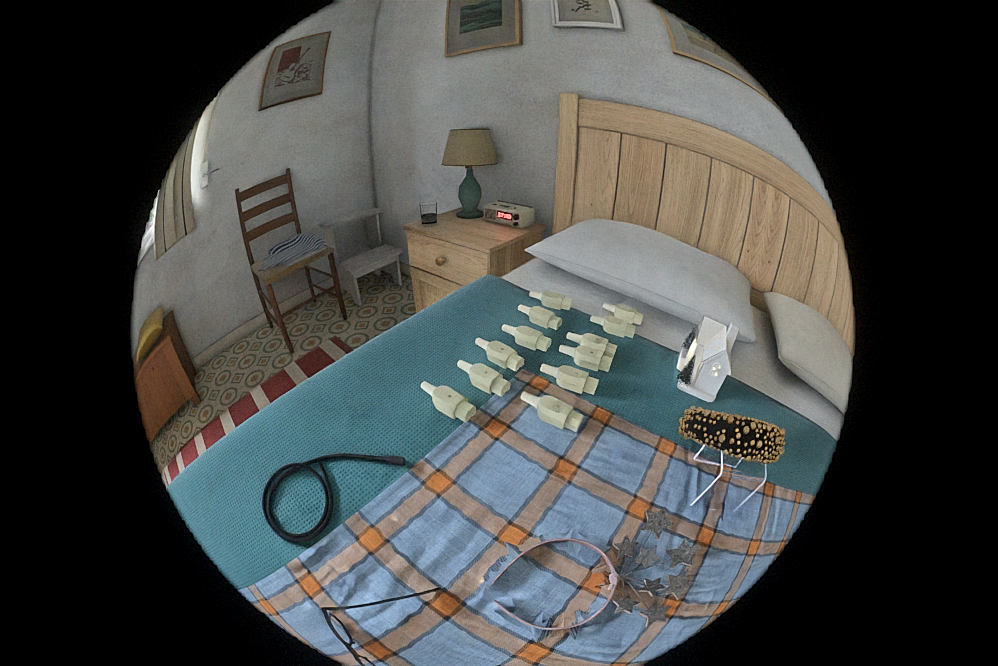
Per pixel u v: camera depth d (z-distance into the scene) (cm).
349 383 51.3
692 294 62.2
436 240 122.8
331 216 185.6
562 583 26.4
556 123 108.9
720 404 47.0
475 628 21.7
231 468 33.1
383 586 25.2
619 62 77.3
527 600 24.9
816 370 41.0
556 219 125.6
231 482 31.2
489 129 118.3
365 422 45.4
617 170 100.5
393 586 25.4
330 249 149.8
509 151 129.0
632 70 76.5
